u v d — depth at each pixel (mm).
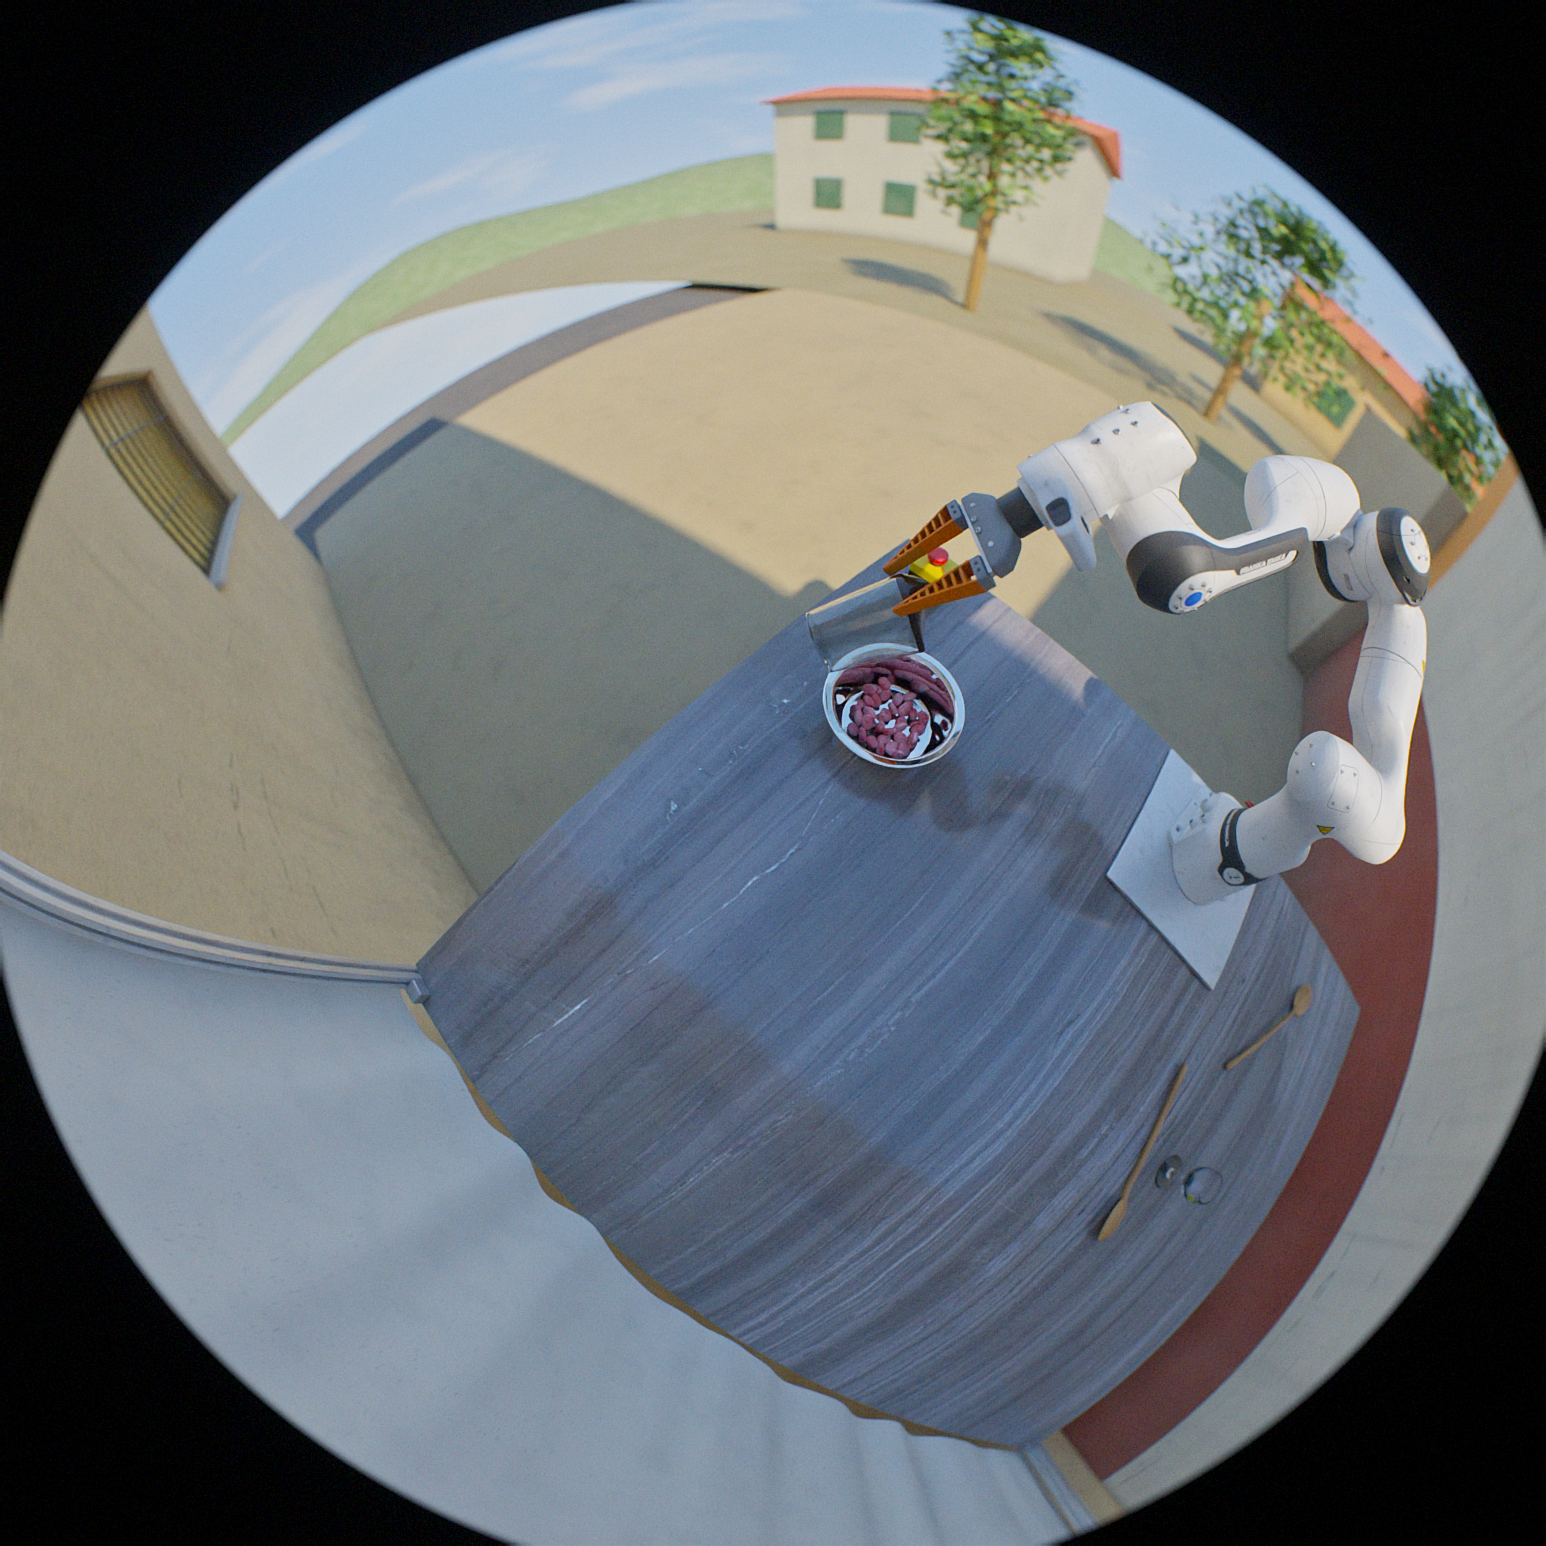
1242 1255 411
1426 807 597
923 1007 588
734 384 2691
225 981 257
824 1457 186
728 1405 251
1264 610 1974
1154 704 1693
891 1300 420
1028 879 645
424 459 2669
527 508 2205
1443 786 519
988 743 723
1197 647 1820
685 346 3110
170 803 341
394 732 1702
